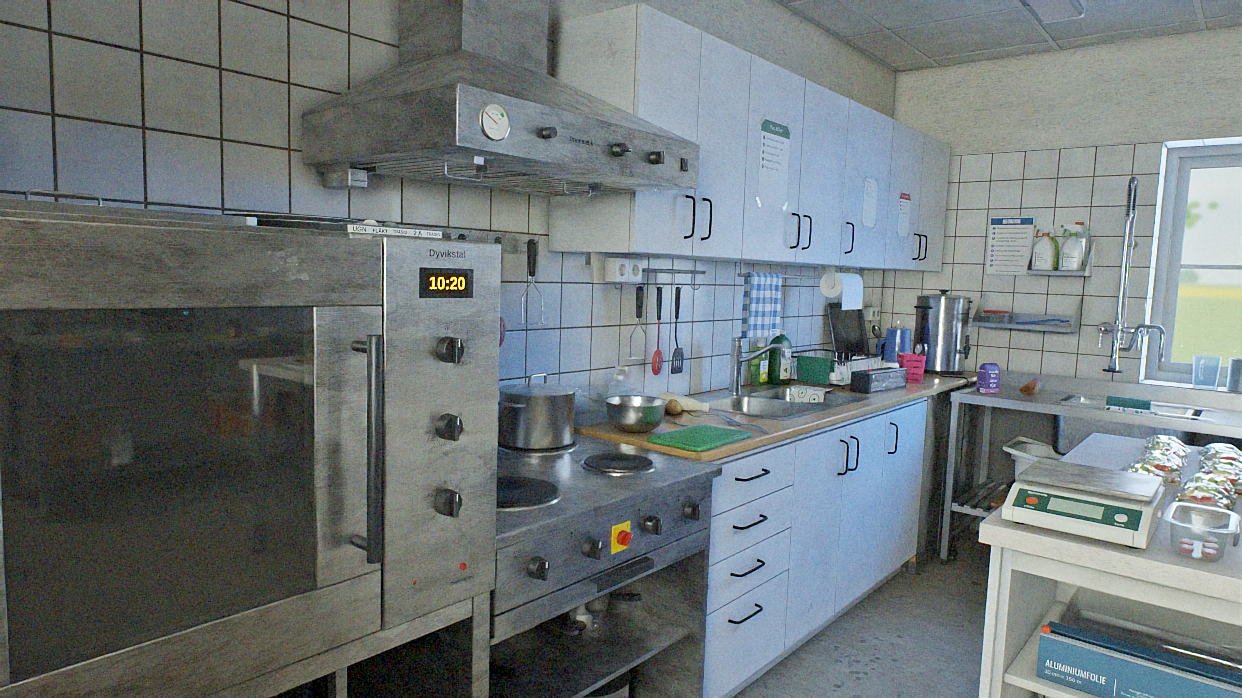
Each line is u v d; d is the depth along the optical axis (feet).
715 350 10.753
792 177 9.635
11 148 4.620
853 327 14.057
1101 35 12.194
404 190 6.715
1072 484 5.001
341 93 6.197
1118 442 7.843
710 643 7.534
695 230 8.130
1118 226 12.621
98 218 3.043
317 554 3.743
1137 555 4.542
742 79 8.565
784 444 8.431
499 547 4.822
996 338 13.896
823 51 12.436
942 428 12.581
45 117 4.733
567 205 7.888
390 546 4.068
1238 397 11.710
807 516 8.954
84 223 2.893
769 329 9.696
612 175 6.036
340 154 5.635
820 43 12.334
